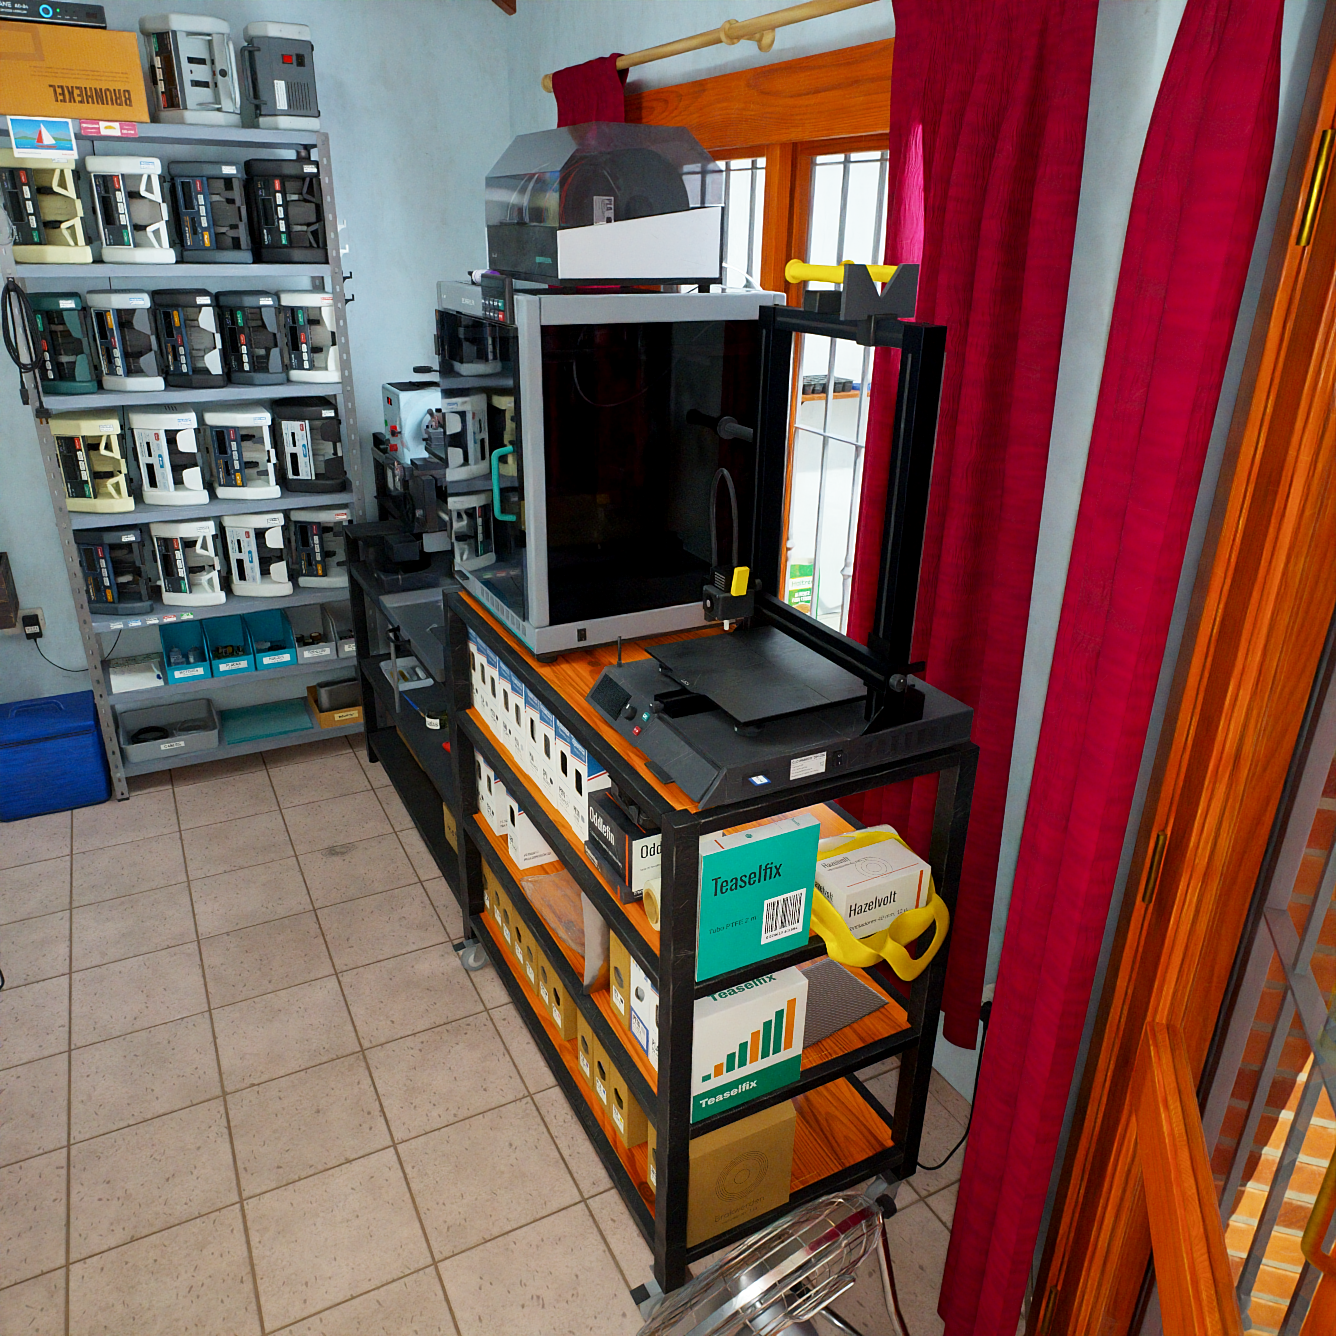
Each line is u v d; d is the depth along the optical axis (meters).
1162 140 1.040
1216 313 0.979
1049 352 1.560
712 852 1.451
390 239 3.497
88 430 3.008
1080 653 1.174
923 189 1.737
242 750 3.535
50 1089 2.279
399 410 3.105
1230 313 0.979
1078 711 1.196
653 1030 1.725
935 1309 1.848
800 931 1.602
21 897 2.917
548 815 1.963
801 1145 1.962
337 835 3.239
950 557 1.775
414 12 3.294
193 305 3.016
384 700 3.240
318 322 3.273
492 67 3.455
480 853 2.543
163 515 3.160
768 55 2.207
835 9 1.855
